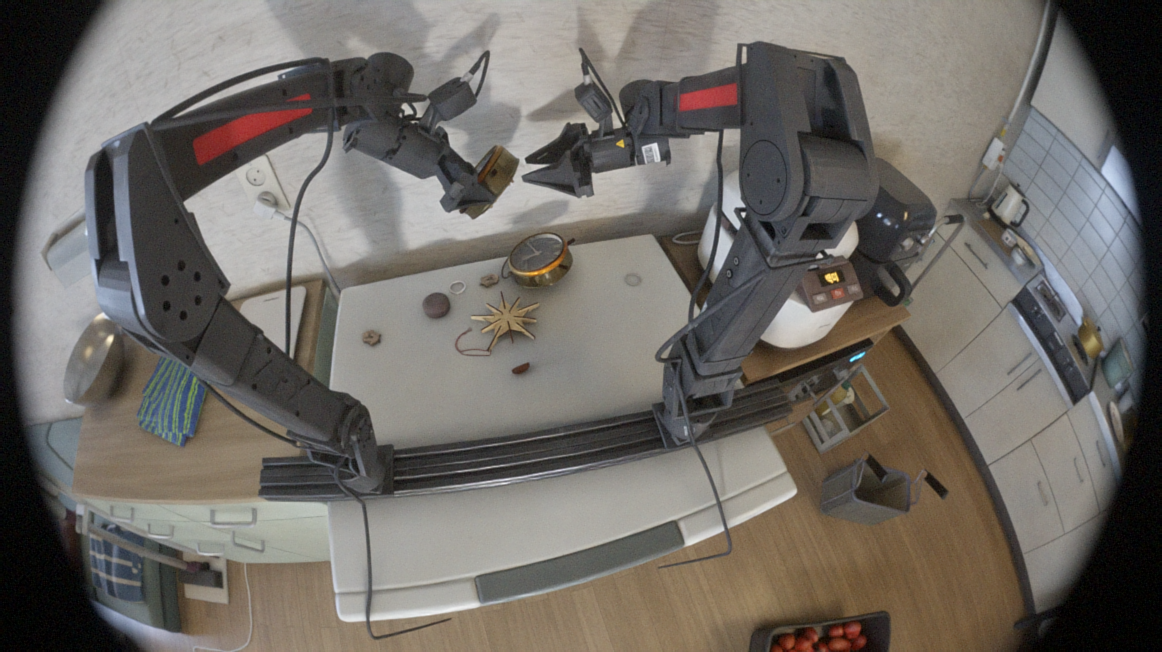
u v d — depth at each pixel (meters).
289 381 0.258
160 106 0.334
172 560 0.689
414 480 0.440
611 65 0.584
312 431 0.292
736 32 0.574
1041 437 0.862
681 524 0.447
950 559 0.995
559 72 0.572
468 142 0.623
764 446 0.517
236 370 0.200
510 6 0.465
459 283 0.692
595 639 0.957
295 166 0.535
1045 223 1.019
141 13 0.200
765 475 0.489
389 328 0.618
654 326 0.652
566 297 0.683
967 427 1.353
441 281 0.693
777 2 0.532
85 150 0.269
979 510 1.112
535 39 0.517
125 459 0.387
